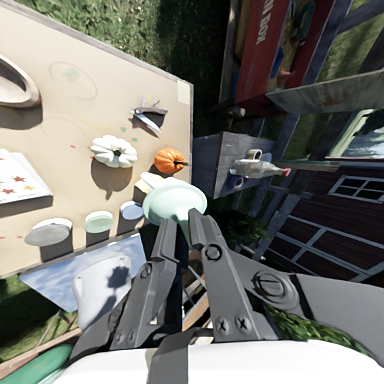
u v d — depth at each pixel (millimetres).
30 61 207
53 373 771
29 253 325
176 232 89
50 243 291
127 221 470
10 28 186
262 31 697
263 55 727
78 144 289
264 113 1171
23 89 210
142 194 458
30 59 206
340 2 973
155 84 330
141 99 326
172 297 59
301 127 2972
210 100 1224
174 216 119
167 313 54
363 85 565
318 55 1137
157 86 335
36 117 236
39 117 238
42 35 203
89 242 414
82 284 449
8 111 215
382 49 906
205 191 713
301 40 965
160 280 58
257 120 1712
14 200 266
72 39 222
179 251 77
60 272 422
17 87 205
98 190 360
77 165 305
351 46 2626
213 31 964
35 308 1065
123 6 642
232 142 539
